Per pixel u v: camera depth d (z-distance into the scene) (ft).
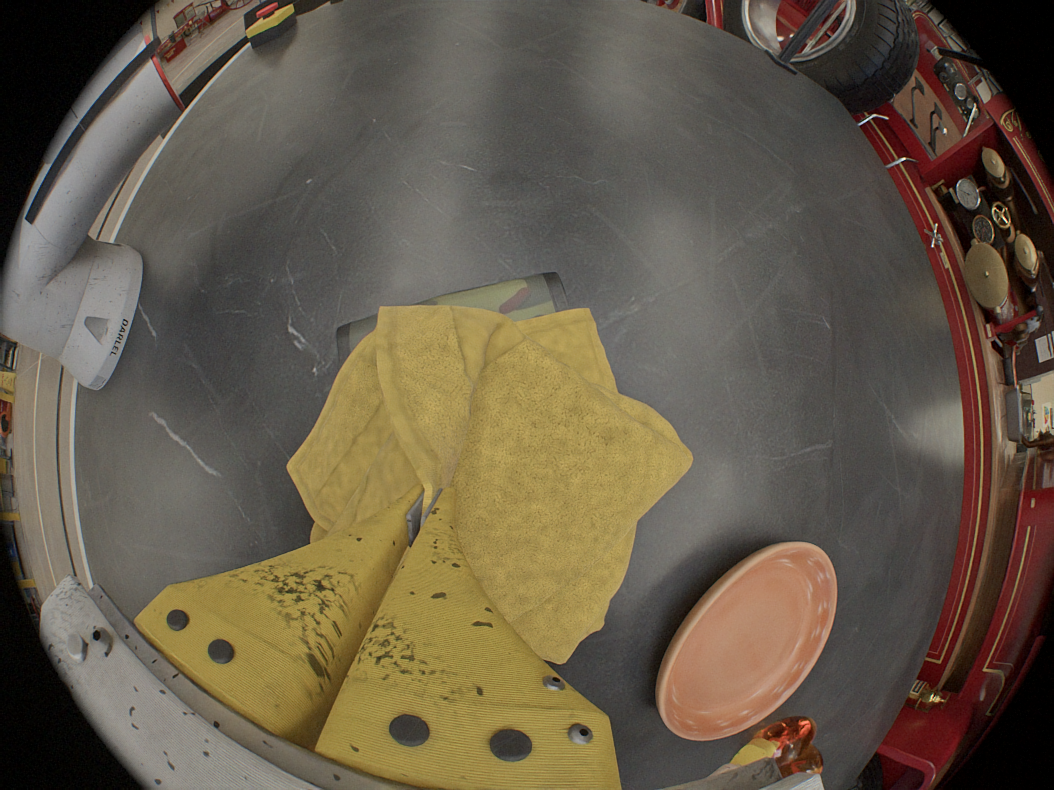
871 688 0.673
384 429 0.512
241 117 0.643
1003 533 0.865
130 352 0.501
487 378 0.507
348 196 0.654
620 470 0.514
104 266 0.342
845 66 1.200
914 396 0.860
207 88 0.646
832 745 0.610
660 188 0.766
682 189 0.778
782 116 0.991
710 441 0.685
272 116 0.658
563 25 0.886
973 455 1.380
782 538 0.682
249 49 0.703
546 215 0.707
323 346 0.605
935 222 1.516
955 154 0.787
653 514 0.648
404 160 0.685
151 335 0.525
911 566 0.767
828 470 0.729
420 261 0.655
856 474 0.747
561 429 0.510
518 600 0.519
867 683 0.672
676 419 0.681
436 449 0.344
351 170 0.664
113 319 0.423
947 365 0.985
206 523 0.506
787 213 0.842
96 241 0.291
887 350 0.849
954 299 1.535
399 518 0.252
